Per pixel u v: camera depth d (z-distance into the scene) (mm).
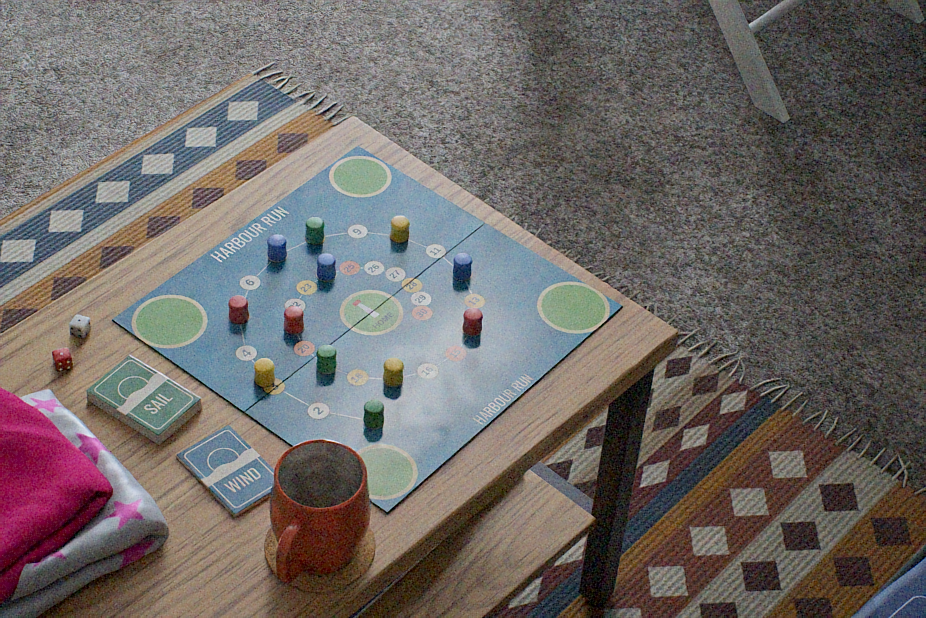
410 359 1868
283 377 1843
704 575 2251
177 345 1864
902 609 1675
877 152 2801
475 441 1804
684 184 2730
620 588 2231
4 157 2687
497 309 1922
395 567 1709
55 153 2699
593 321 1918
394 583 2015
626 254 2624
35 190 2645
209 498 1740
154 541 1694
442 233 1993
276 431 1796
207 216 1995
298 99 2810
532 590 2222
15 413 1746
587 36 2952
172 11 2935
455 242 1985
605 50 2931
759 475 2360
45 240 2572
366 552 1704
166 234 1973
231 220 1993
